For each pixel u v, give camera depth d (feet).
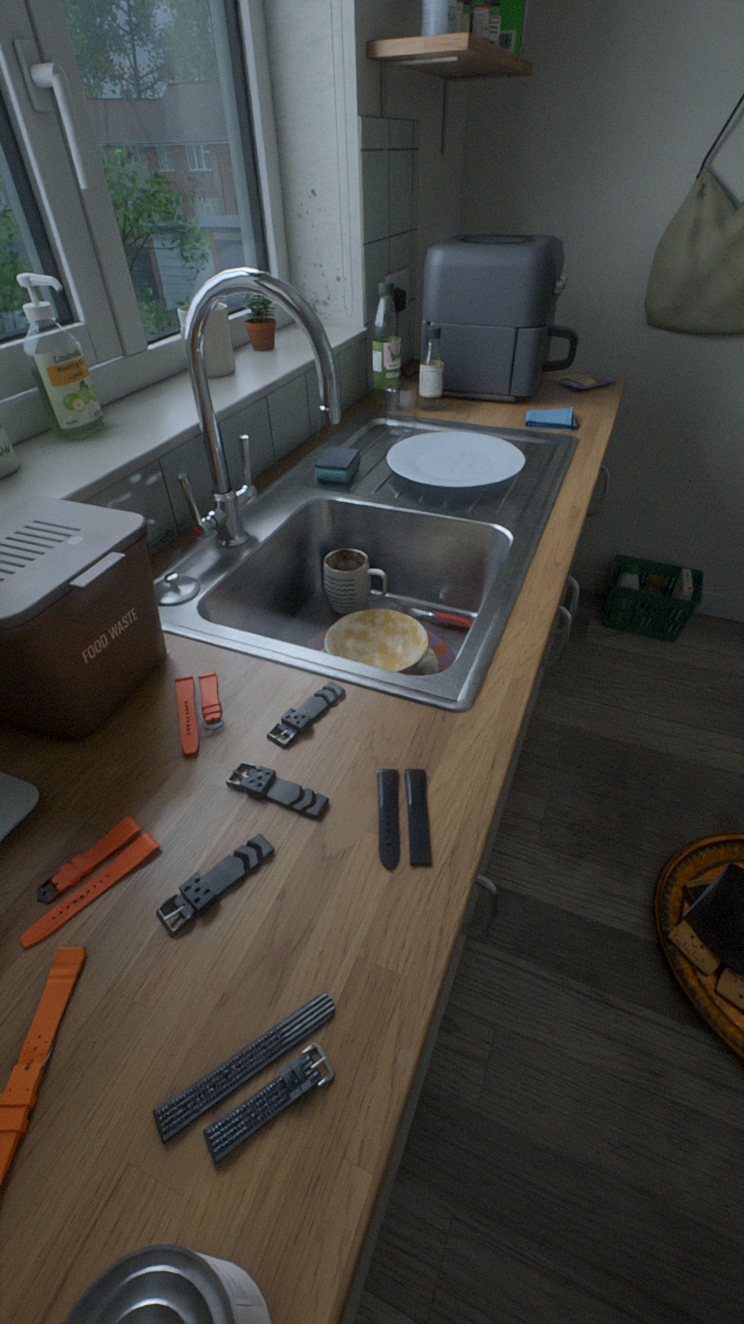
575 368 6.216
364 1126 1.180
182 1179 1.125
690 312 5.419
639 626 6.995
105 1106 1.214
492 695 2.104
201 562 2.825
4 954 1.452
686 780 5.416
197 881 1.571
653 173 5.053
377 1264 3.099
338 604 3.355
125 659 2.046
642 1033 3.880
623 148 5.029
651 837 4.977
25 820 1.747
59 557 1.774
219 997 1.367
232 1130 1.167
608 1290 3.012
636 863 4.799
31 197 2.613
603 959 4.239
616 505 6.946
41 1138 1.177
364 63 3.592
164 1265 0.796
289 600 3.326
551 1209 3.246
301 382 3.769
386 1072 1.249
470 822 1.709
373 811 1.744
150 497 2.769
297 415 3.822
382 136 3.961
